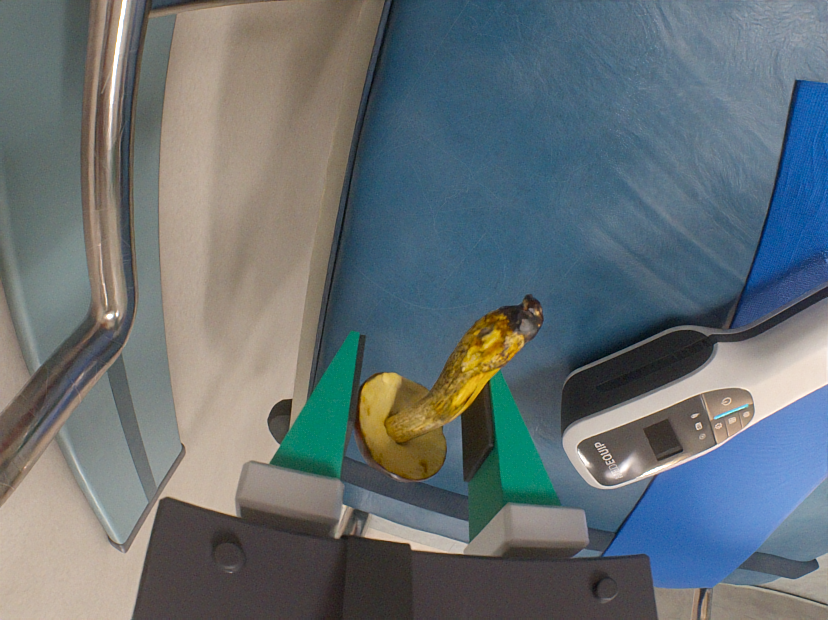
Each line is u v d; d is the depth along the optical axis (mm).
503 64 211
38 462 253
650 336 266
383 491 399
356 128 262
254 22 371
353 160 274
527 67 209
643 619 83
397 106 236
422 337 306
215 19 312
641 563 95
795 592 1650
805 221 198
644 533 361
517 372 302
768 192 201
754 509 321
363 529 456
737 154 197
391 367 326
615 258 248
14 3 129
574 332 278
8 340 209
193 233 425
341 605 78
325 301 331
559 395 304
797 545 342
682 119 199
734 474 305
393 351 318
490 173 241
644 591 89
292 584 79
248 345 677
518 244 258
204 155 393
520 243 257
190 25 285
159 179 339
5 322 204
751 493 312
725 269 232
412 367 321
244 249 557
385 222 272
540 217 247
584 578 91
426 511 407
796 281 217
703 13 165
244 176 489
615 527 368
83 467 289
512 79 214
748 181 202
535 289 269
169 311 424
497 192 246
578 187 233
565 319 275
